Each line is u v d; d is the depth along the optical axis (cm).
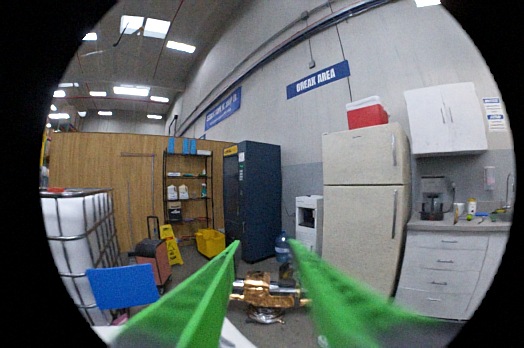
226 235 300.6
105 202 113.6
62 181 152.9
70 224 49.3
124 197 241.5
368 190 128.7
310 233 204.4
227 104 454.6
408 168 135.2
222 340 39.3
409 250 108.8
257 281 132.7
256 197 261.9
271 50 301.5
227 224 295.8
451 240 84.1
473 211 93.1
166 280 164.1
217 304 6.1
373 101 140.6
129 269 66.3
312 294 7.2
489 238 59.0
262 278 136.4
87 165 191.8
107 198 115.6
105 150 216.4
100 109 1036.5
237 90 417.0
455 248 80.5
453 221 92.3
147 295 69.0
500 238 50.7
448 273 80.8
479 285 56.2
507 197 65.8
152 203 271.7
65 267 40.4
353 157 138.2
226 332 44.5
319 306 6.1
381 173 120.9
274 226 283.5
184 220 305.8
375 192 124.4
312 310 7.0
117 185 233.1
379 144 121.5
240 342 40.5
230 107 440.3
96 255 71.1
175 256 228.7
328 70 228.5
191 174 304.3
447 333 23.2
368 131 127.7
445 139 107.4
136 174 258.5
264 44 336.9
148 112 1387.5
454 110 97.4
